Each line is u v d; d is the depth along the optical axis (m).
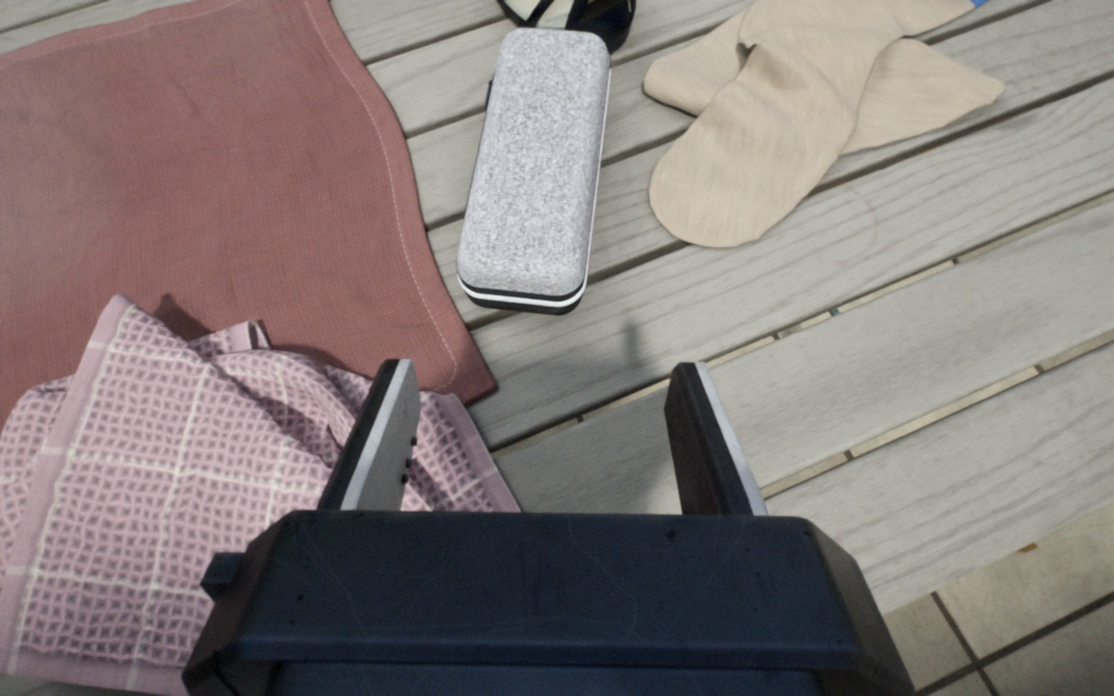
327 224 0.308
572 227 0.254
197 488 0.236
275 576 0.086
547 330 0.284
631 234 0.302
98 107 0.344
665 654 0.078
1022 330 0.275
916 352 0.273
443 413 0.258
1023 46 0.338
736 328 0.281
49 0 0.381
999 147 0.313
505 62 0.290
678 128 0.326
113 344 0.255
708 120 0.315
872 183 0.308
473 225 0.256
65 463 0.238
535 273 0.248
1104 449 0.254
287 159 0.324
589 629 0.080
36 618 0.223
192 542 0.232
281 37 0.360
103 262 0.304
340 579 0.086
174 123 0.338
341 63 0.349
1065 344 0.272
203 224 0.311
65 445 0.239
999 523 0.245
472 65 0.348
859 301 1.062
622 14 0.321
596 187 0.285
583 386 0.273
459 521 0.094
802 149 0.303
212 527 0.232
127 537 0.232
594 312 0.287
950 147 0.314
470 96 0.339
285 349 0.284
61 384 0.266
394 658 0.078
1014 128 0.318
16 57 0.360
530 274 0.249
